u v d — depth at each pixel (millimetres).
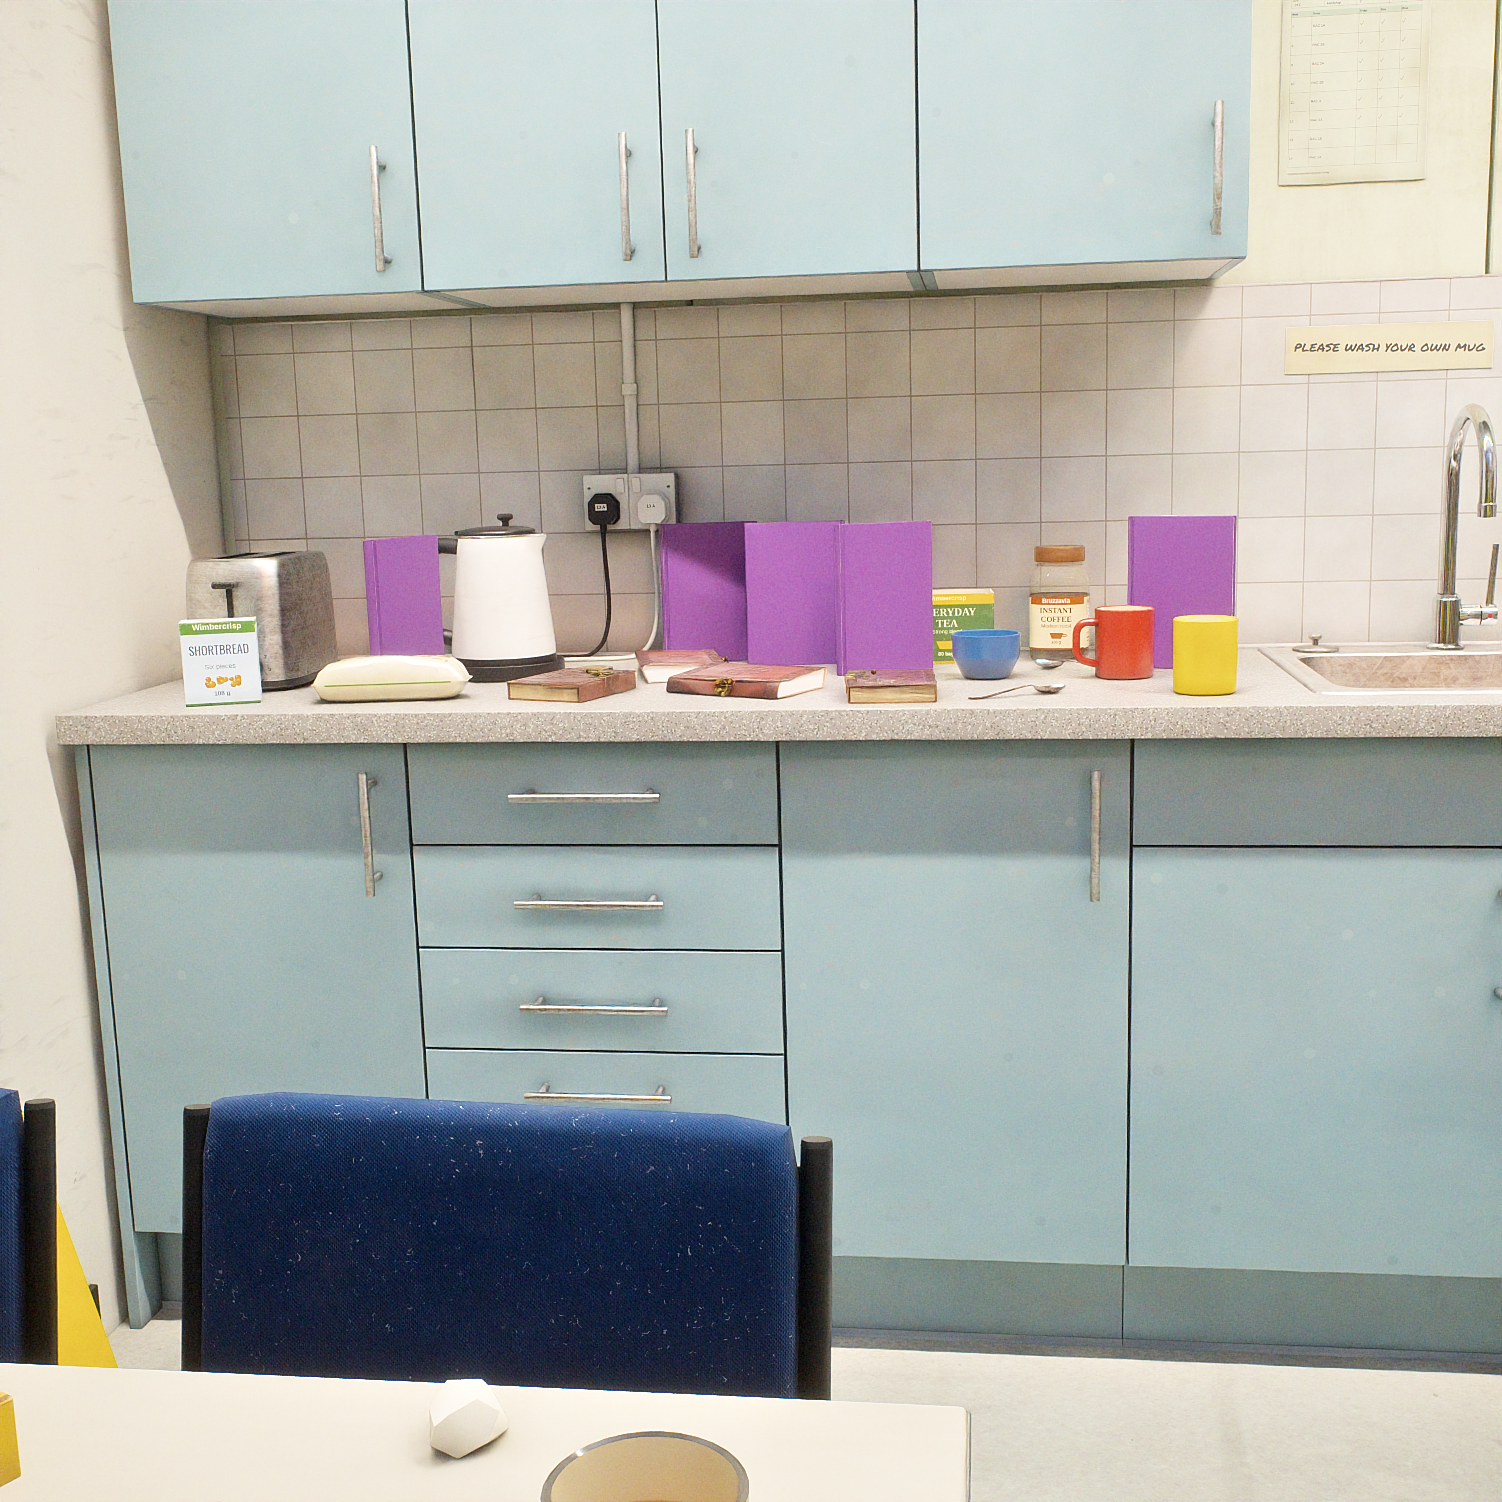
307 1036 2425
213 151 2489
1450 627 2599
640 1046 2363
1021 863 2250
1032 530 2737
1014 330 2688
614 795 2262
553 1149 1122
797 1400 924
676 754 2285
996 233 2367
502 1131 1129
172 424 2734
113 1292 2538
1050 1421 2237
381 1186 1144
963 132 2350
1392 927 2201
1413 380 2624
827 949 2304
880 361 2722
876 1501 833
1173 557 2467
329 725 2299
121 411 2573
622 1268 1109
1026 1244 2339
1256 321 2639
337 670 2373
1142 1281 2395
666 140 2403
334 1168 1151
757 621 2645
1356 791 2178
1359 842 2188
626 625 2849
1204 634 2210
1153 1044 2268
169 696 2510
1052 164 2342
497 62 2415
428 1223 1137
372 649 2450
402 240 2475
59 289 2402
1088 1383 2324
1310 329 2629
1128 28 2300
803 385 2744
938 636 2626
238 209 2499
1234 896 2221
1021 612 2761
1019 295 2678
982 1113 2315
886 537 2512
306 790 2362
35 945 2334
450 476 2845
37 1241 1209
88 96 2482
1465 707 2104
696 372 2763
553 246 2449
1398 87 2562
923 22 2333
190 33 2464
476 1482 858
